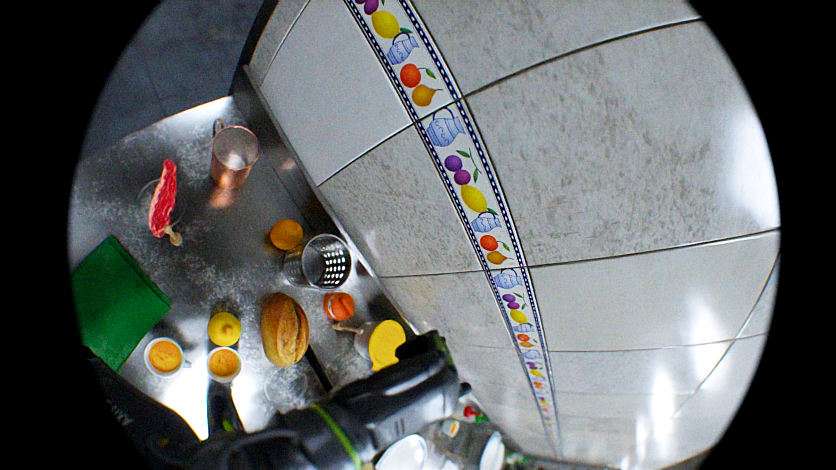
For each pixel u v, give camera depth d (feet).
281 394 1.199
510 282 1.182
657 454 1.914
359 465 0.342
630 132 0.535
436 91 0.767
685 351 0.820
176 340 0.761
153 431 0.187
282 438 0.297
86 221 0.443
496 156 0.825
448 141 0.877
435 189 1.050
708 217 0.494
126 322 0.570
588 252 0.864
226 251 1.115
